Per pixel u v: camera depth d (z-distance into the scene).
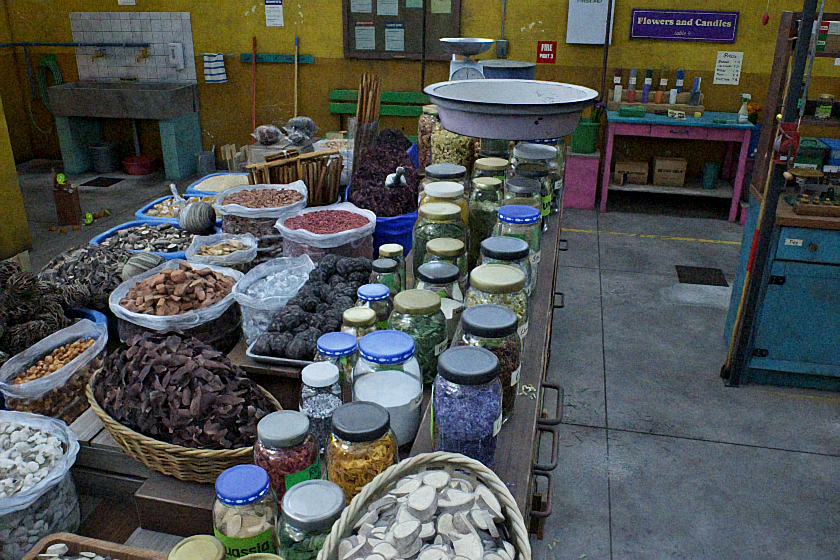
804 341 3.106
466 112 1.303
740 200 5.535
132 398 1.172
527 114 1.271
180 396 1.139
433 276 1.141
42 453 1.171
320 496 0.648
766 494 2.557
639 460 2.748
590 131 5.590
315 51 6.300
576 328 3.803
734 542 2.334
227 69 6.547
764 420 2.999
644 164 5.738
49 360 1.521
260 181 2.598
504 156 2.352
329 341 1.094
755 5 5.391
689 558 2.270
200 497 1.144
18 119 7.113
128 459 1.274
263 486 0.776
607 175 5.595
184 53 6.568
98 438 1.290
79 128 6.754
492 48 5.958
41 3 6.696
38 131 7.263
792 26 2.942
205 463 1.126
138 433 1.149
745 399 3.154
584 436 2.895
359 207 2.201
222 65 6.457
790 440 2.865
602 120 5.988
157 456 1.157
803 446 2.826
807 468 2.695
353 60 6.257
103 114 6.445
